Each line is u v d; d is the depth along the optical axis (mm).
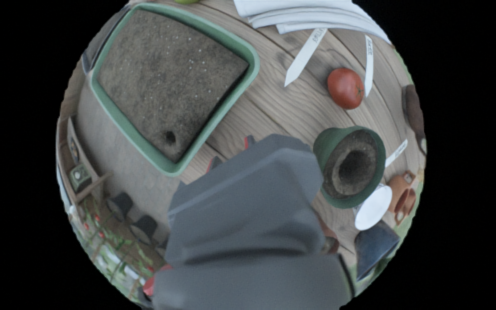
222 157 277
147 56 193
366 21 74
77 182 893
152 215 1470
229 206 76
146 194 1378
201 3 189
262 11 151
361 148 156
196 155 282
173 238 78
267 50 213
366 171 166
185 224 83
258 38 208
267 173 79
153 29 177
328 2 89
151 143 241
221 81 198
